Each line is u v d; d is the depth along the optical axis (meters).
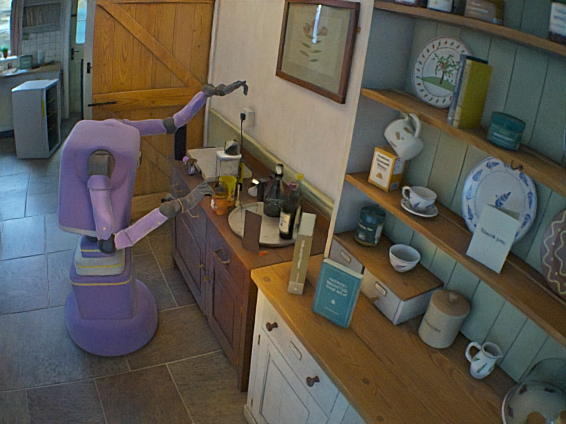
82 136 1.599
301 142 2.000
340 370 1.048
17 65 4.677
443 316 1.092
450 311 1.093
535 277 0.915
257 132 2.398
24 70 4.425
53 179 3.730
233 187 1.911
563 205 0.858
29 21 4.423
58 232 2.945
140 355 2.059
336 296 1.179
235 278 1.730
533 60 0.858
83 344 1.964
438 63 1.135
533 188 0.921
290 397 1.355
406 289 1.216
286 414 1.410
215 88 1.976
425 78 1.177
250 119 2.396
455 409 0.934
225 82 2.723
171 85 2.879
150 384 1.897
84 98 4.135
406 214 1.140
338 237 1.444
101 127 1.753
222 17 2.643
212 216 1.850
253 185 2.142
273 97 2.176
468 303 1.139
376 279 1.283
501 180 1.021
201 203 1.944
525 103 0.912
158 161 3.099
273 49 2.101
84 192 1.614
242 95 2.512
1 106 4.373
